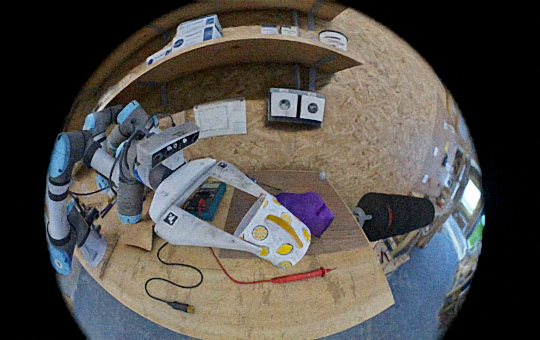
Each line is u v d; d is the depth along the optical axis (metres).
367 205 0.442
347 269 0.225
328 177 0.604
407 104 0.235
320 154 0.522
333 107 0.371
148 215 0.337
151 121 0.188
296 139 0.479
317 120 0.377
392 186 0.628
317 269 0.232
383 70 0.165
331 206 0.374
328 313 0.164
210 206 0.325
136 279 0.179
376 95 0.281
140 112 0.145
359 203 0.496
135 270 0.194
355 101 0.333
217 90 0.326
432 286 0.469
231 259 0.251
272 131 0.457
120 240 0.247
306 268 0.236
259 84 0.325
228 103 0.368
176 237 0.109
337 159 0.534
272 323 0.160
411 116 0.273
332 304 0.175
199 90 0.313
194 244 0.121
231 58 0.210
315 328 0.146
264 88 0.336
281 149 0.510
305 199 0.376
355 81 0.266
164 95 0.284
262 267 0.240
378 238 0.371
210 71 0.265
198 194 0.351
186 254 0.251
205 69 0.254
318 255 0.257
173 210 0.123
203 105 0.359
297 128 0.447
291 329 0.150
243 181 0.195
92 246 0.136
